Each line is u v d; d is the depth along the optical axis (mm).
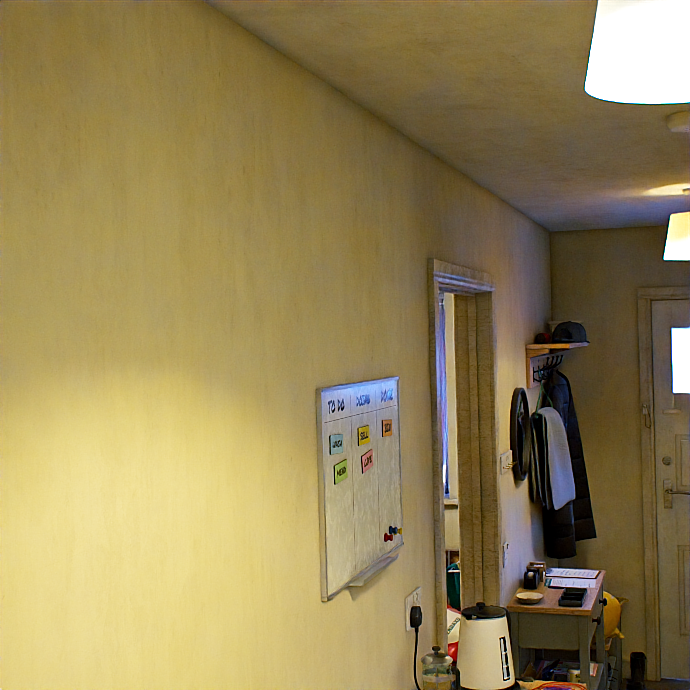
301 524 2143
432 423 3206
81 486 1384
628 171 3774
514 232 4772
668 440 5762
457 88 2439
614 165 3629
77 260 1388
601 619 4782
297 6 1808
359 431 2486
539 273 5506
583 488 5689
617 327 5834
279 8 1817
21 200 1276
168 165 1636
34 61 1308
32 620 1276
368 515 2548
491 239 4226
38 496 1294
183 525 1654
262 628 1941
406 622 2868
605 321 5853
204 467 1729
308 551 2177
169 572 1607
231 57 1871
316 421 2241
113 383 1466
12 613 1240
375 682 2597
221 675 1771
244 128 1917
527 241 5137
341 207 2435
